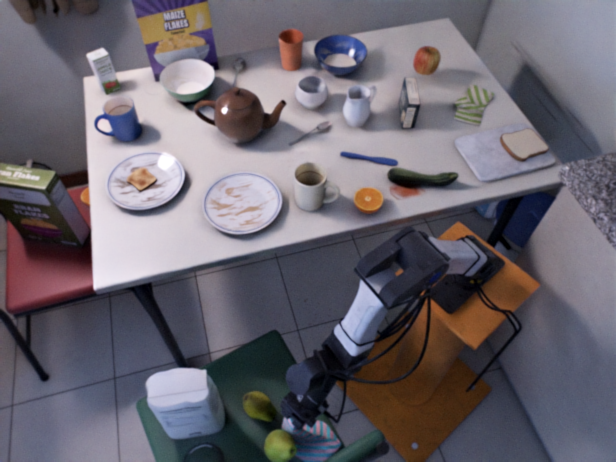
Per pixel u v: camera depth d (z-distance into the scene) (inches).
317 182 48.96
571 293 48.35
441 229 83.66
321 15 75.80
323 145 53.64
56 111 76.45
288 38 59.94
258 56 62.49
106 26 68.26
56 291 55.49
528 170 51.38
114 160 52.18
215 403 42.67
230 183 49.89
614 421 46.67
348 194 49.73
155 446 46.32
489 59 86.33
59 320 73.79
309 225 47.50
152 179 50.01
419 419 65.45
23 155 81.17
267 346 51.90
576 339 49.19
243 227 46.72
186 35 56.12
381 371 69.08
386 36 65.04
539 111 76.88
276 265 79.41
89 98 57.72
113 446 63.85
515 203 56.55
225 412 48.05
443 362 53.95
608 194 41.72
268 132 54.74
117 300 75.71
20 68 69.69
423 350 33.84
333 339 38.07
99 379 68.77
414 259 32.15
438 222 84.50
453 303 43.51
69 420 65.66
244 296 76.20
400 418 65.50
